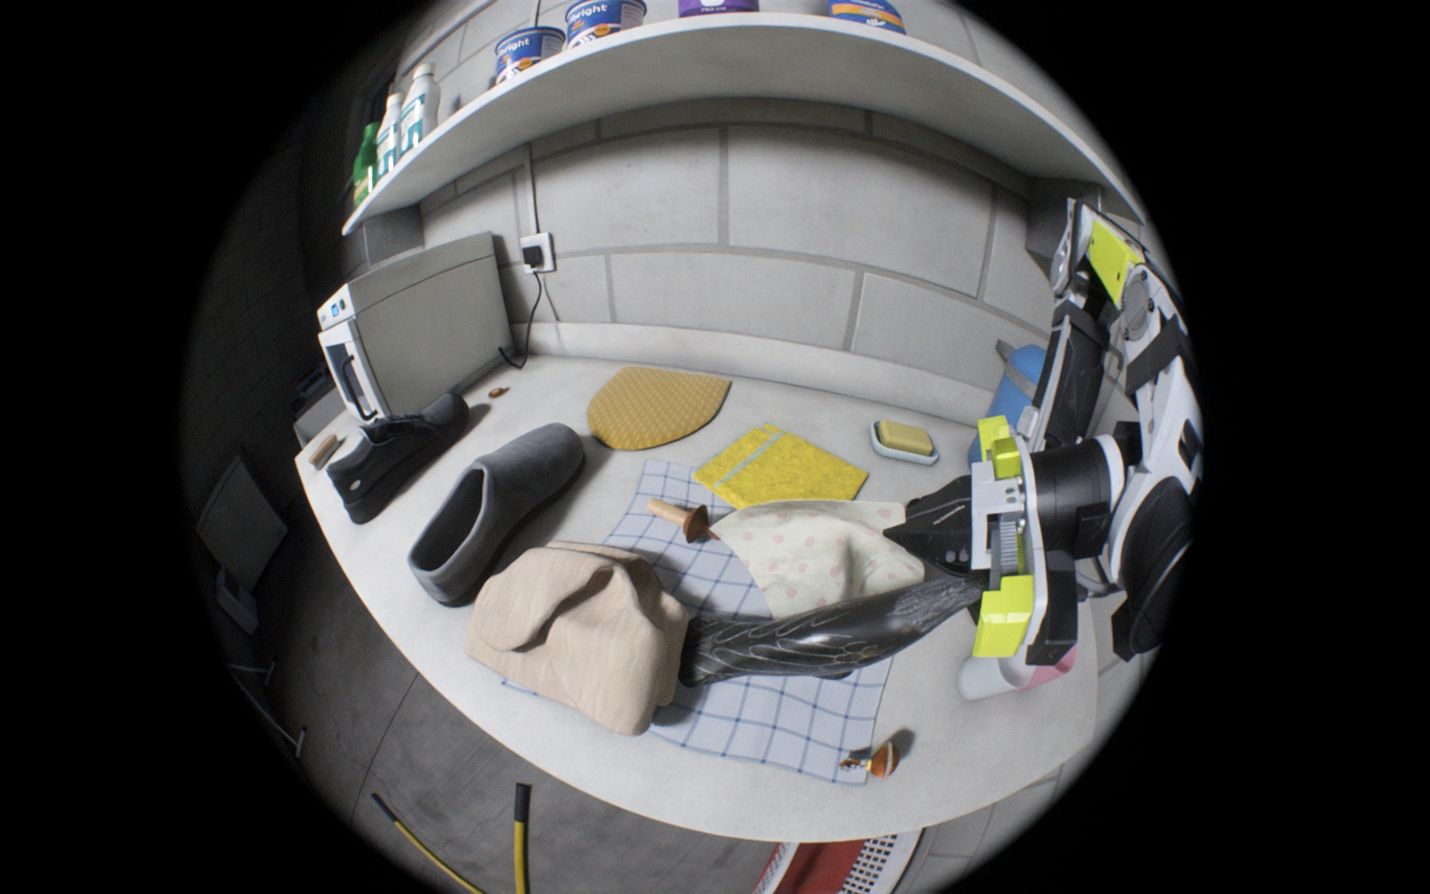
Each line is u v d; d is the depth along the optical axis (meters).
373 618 0.866
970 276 0.335
